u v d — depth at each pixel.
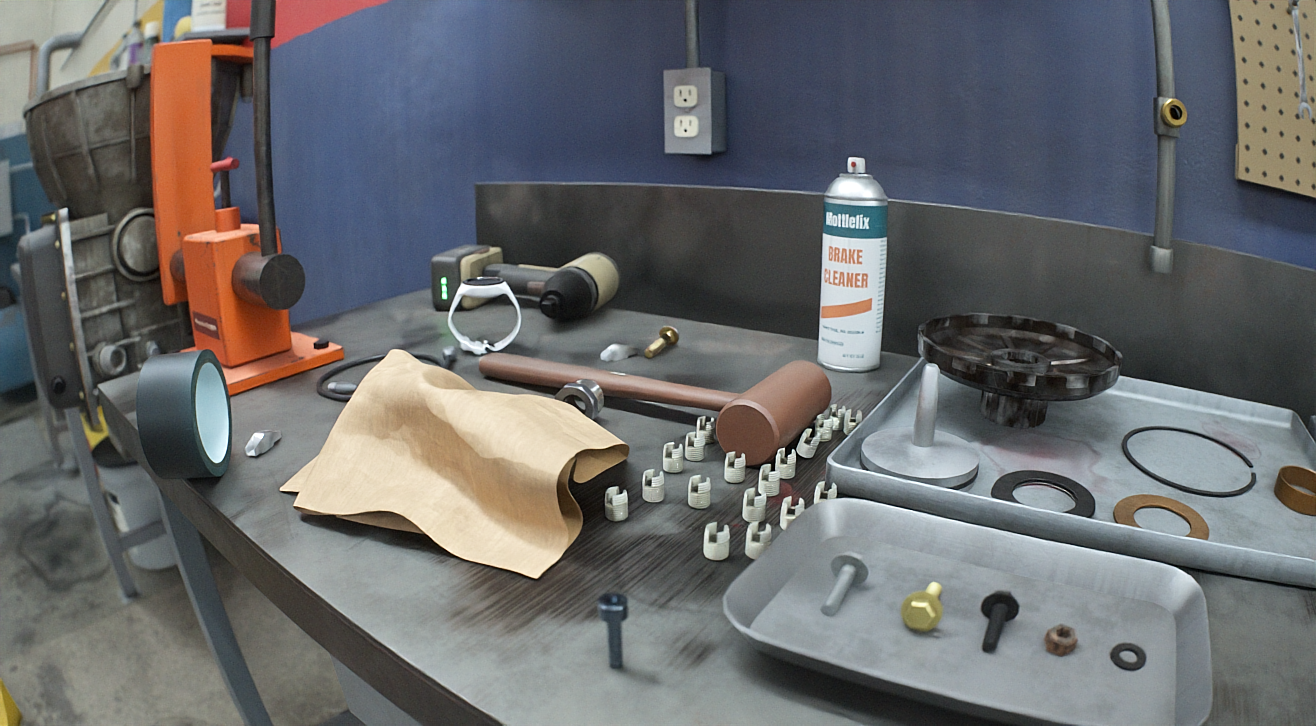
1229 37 0.506
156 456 0.427
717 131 0.903
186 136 0.791
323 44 1.406
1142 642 0.260
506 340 0.795
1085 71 0.635
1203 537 0.342
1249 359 0.567
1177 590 0.277
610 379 0.615
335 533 0.415
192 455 0.435
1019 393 0.477
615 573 0.383
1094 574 0.310
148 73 0.768
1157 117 0.556
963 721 0.254
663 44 0.940
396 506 0.404
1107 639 0.269
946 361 0.521
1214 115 0.550
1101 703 0.230
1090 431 0.526
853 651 0.293
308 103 1.487
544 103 1.086
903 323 0.823
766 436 0.490
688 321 0.899
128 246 0.849
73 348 0.804
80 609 1.429
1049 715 0.212
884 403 0.563
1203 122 0.562
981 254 0.745
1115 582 0.302
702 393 0.570
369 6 1.283
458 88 1.187
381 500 0.414
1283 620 0.249
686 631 0.333
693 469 0.506
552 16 1.033
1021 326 0.626
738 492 0.471
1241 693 0.214
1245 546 0.324
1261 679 0.216
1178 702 0.212
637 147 1.010
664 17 0.927
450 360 0.750
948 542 0.360
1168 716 0.208
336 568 0.377
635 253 1.023
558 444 0.405
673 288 1.001
